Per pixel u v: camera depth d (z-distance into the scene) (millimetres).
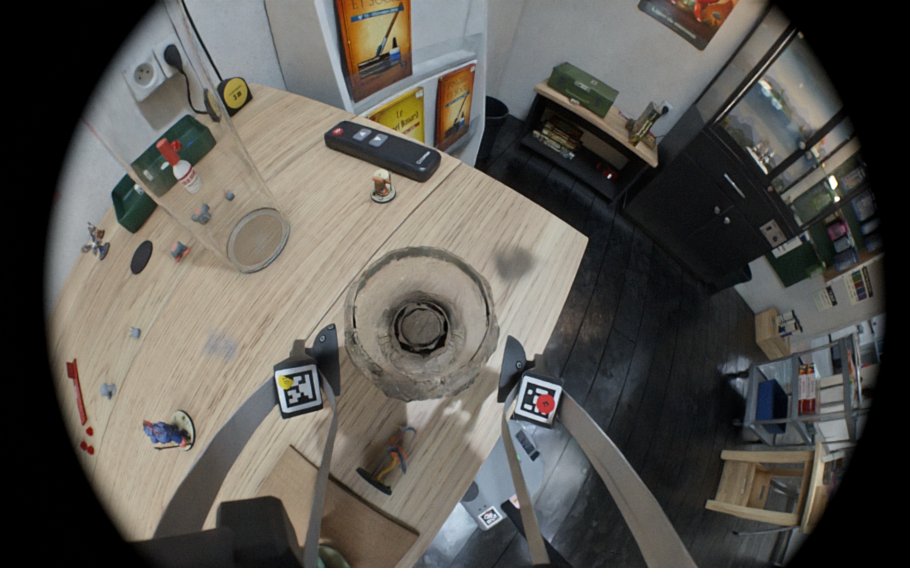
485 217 263
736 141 641
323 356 109
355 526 137
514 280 241
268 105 290
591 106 1036
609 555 695
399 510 152
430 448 176
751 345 1327
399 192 256
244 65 283
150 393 127
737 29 395
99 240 136
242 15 197
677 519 777
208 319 172
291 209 228
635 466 881
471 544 686
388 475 162
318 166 254
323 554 118
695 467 903
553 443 883
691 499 826
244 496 126
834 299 737
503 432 82
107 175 143
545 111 1481
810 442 529
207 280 184
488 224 260
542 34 1036
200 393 147
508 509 596
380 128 292
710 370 1148
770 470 701
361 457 164
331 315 200
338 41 329
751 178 692
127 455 90
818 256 733
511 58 1262
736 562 599
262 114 280
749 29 347
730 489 771
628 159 1419
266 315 187
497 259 245
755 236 852
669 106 959
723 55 553
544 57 1160
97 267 137
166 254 179
